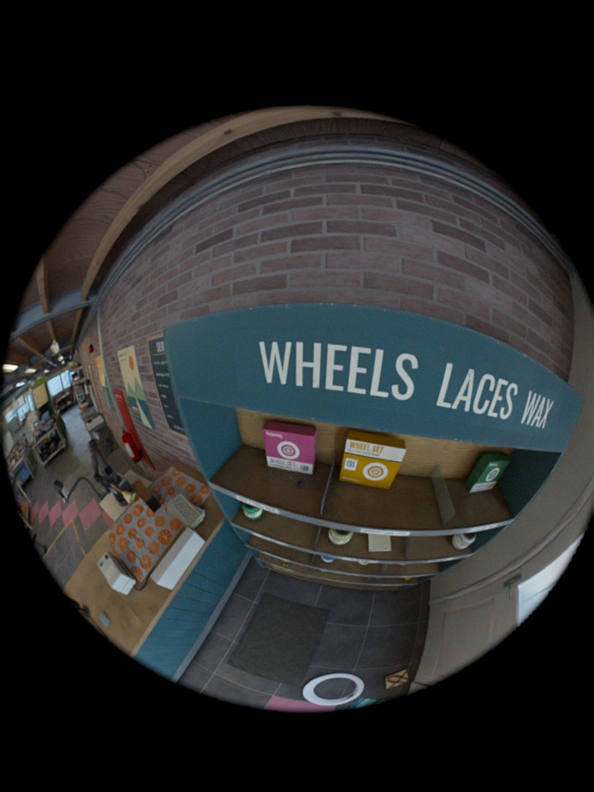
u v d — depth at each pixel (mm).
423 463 566
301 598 931
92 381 1740
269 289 480
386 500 512
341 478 603
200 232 402
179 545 512
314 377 283
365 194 241
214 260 461
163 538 594
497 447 430
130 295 635
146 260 499
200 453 524
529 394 153
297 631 615
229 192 287
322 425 619
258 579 1075
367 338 233
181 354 344
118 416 1466
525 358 137
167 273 519
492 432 216
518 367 151
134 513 654
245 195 299
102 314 844
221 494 645
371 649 362
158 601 254
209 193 266
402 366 234
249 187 274
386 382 252
